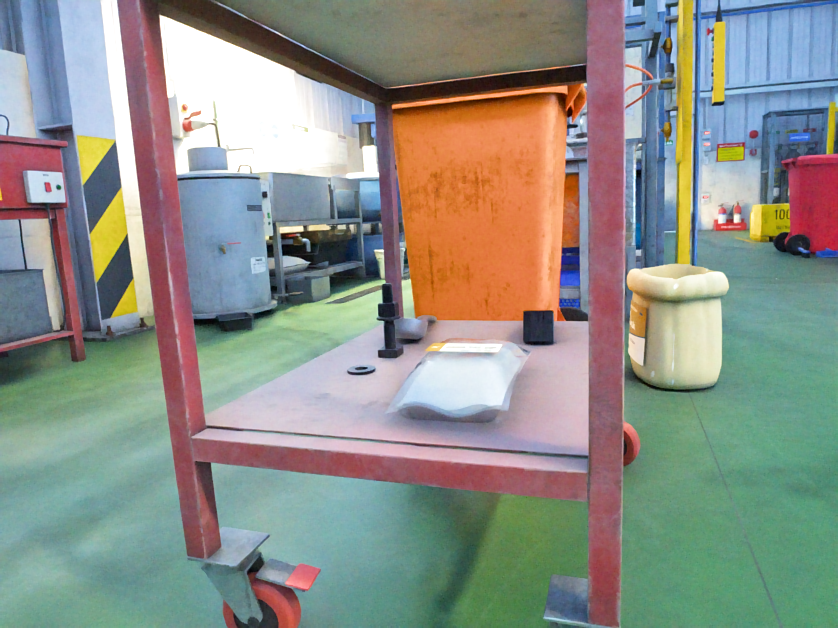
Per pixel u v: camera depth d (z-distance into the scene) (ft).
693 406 4.937
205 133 13.198
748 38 32.289
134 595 2.744
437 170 5.197
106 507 3.643
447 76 3.733
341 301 12.360
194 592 2.752
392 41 2.918
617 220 1.550
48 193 7.221
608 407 1.644
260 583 2.291
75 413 5.582
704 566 2.751
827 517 3.101
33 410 5.735
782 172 30.520
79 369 7.381
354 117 20.187
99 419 5.371
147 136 1.968
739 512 3.213
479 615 2.505
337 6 2.390
